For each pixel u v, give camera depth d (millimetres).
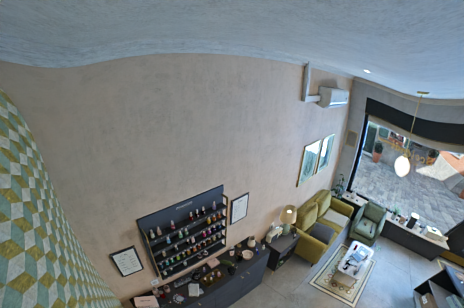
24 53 588
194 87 1327
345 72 2861
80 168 959
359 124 3635
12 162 489
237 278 2052
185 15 471
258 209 2474
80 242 1047
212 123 1546
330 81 2696
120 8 310
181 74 1224
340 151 4088
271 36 847
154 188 1392
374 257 2967
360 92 3403
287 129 2287
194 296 1719
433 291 1941
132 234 1371
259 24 597
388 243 3221
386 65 710
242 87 1615
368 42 441
